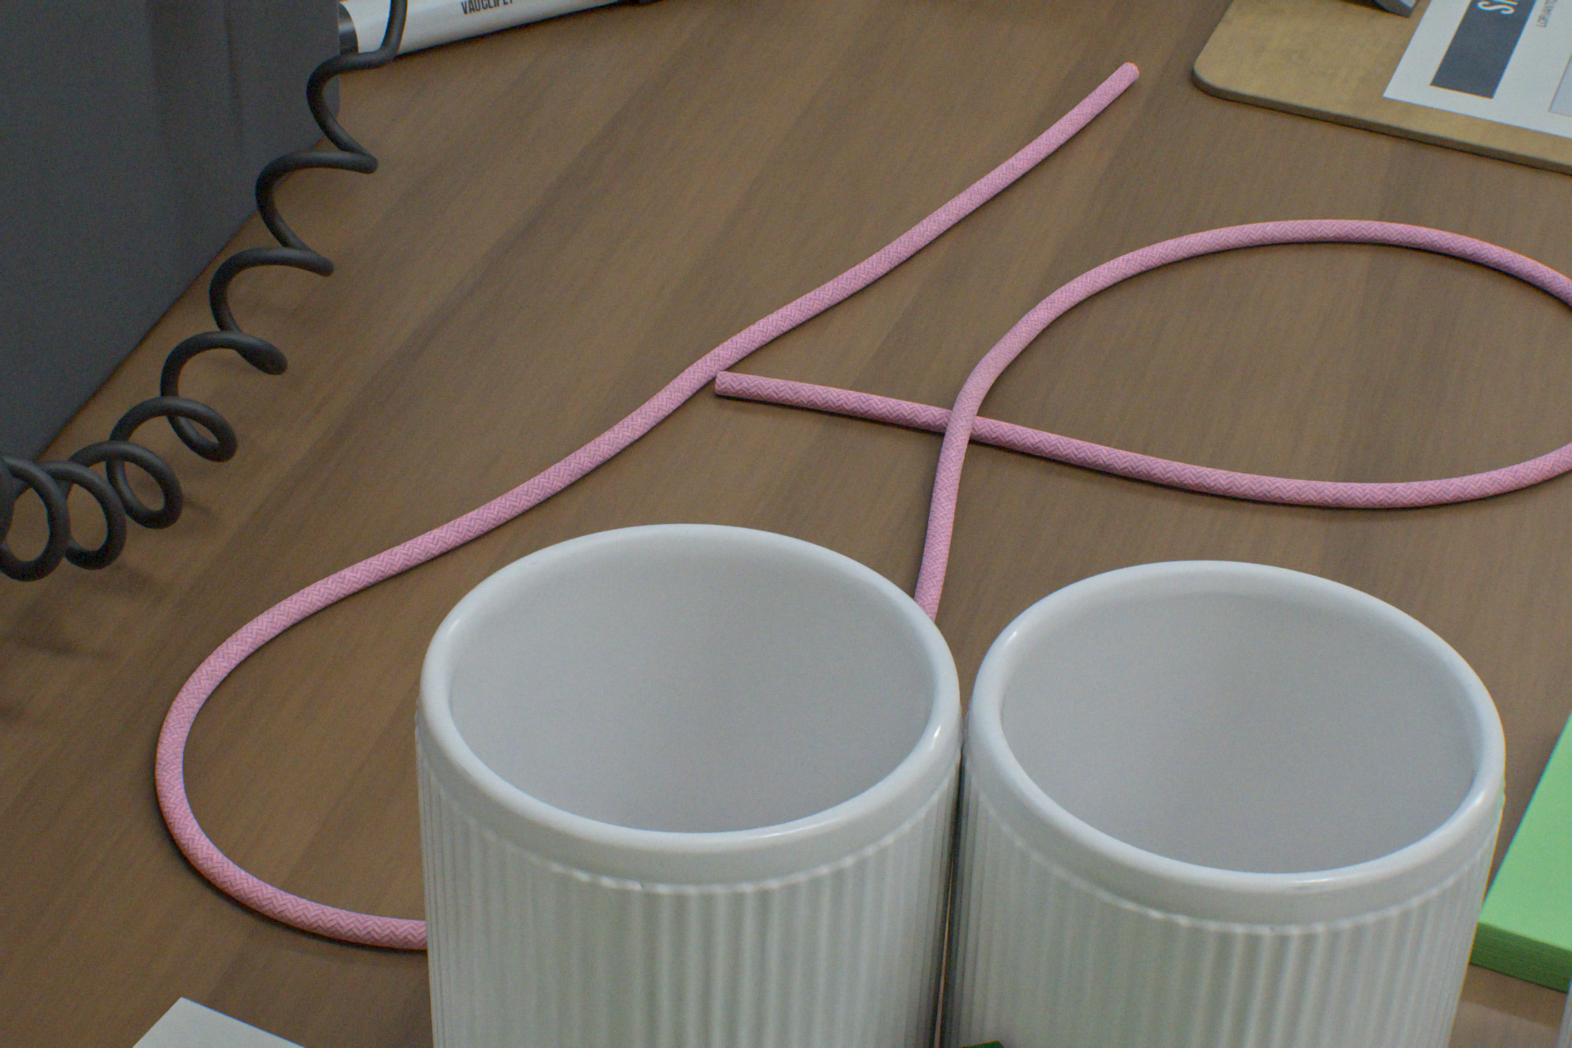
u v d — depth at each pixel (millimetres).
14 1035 626
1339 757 586
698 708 597
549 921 528
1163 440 797
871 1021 548
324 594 731
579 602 579
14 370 750
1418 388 819
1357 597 571
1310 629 577
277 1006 635
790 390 800
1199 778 599
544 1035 542
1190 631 582
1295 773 593
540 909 528
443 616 734
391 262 850
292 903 650
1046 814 524
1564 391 821
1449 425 807
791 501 773
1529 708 720
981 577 752
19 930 649
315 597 730
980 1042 558
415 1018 634
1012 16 969
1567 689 726
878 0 974
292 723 703
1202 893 514
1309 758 590
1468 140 914
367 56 780
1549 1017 643
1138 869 516
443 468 779
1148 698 588
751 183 887
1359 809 587
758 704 595
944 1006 577
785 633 585
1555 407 815
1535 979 650
